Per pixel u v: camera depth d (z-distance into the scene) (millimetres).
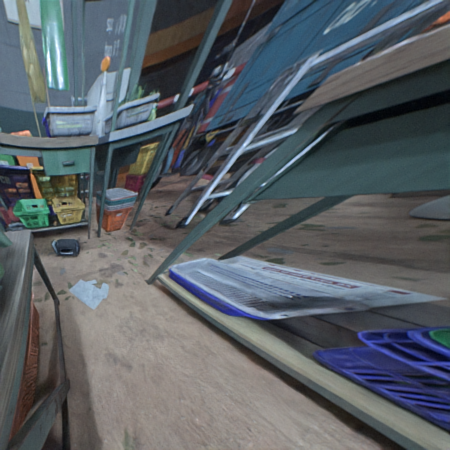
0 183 1448
